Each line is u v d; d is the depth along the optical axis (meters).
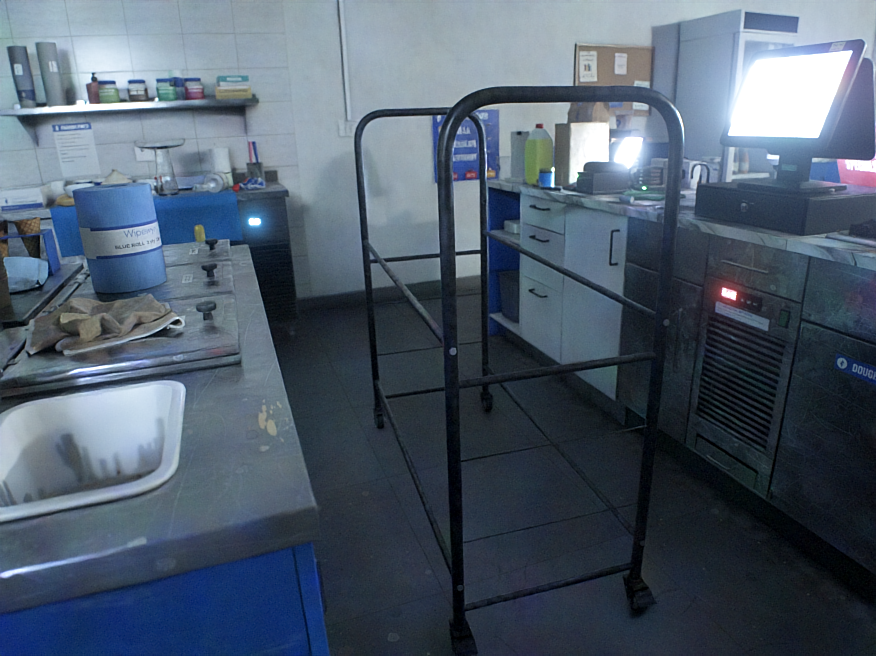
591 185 2.405
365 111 3.820
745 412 1.717
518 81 4.127
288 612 0.550
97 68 3.214
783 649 1.346
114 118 3.321
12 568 0.441
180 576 0.499
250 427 0.655
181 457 0.597
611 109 4.444
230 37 3.410
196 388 0.760
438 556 1.712
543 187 2.662
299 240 3.921
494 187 3.075
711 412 1.850
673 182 1.148
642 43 4.380
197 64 3.392
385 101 3.846
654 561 1.656
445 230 1.050
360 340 3.477
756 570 1.599
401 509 1.931
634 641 1.396
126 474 0.766
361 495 2.012
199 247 1.541
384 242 4.136
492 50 3.994
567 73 4.239
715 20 4.106
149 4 3.210
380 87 3.807
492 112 4.120
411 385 2.856
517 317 3.245
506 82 4.098
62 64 3.147
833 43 1.447
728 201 1.715
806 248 1.422
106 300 1.072
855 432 1.385
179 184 3.526
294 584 0.543
